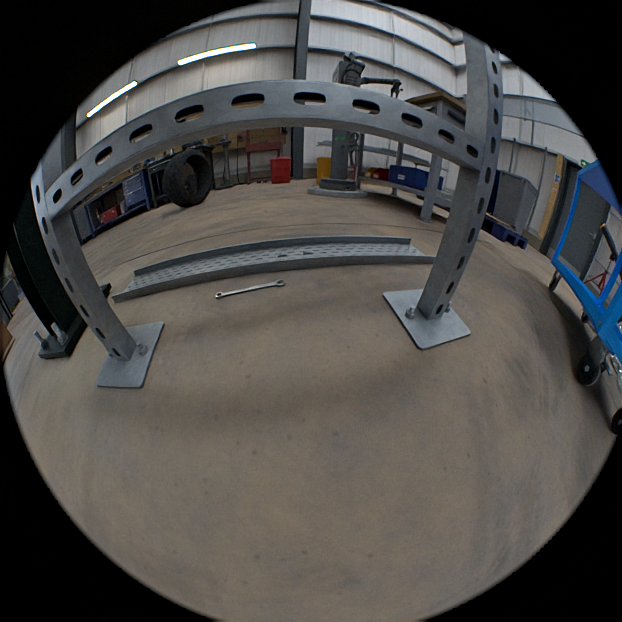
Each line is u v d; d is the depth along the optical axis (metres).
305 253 0.502
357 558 0.082
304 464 0.168
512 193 1.258
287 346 0.287
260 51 0.991
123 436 0.139
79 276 0.116
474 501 0.105
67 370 0.166
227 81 1.430
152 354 0.248
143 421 0.167
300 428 0.199
